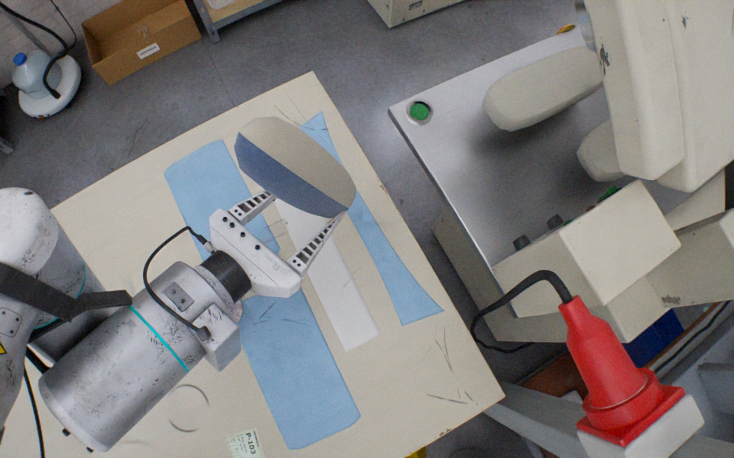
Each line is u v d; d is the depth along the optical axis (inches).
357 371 25.28
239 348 17.38
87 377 12.52
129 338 13.65
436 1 67.96
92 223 27.73
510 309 26.62
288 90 30.43
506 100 25.85
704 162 16.13
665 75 13.89
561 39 31.82
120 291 14.76
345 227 27.67
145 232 27.56
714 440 10.74
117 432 13.00
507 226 27.51
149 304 14.59
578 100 26.72
